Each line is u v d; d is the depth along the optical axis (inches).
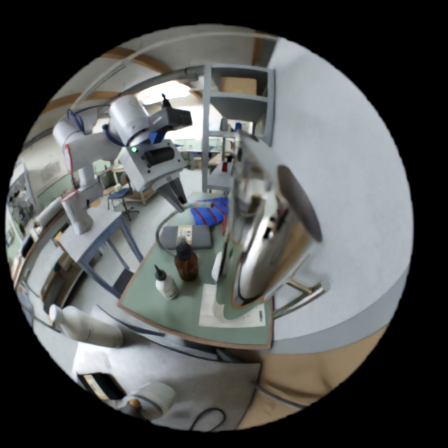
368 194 2.40
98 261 50.90
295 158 11.56
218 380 6.02
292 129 11.03
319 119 5.04
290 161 13.11
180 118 5.78
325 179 6.44
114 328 8.27
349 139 2.73
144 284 12.99
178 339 30.78
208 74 12.89
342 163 4.18
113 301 37.11
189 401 3.28
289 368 3.70
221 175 39.36
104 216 22.14
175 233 18.44
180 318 10.45
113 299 37.80
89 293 35.97
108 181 130.73
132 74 30.24
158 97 83.62
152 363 6.96
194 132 154.40
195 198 29.37
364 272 2.33
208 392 4.62
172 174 9.76
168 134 161.13
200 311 11.19
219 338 8.97
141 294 11.95
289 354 4.94
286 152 14.22
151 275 14.06
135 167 6.87
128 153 6.41
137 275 13.79
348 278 3.39
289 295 9.38
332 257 5.26
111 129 6.54
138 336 9.27
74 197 14.13
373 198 2.05
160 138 7.50
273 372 4.82
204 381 5.91
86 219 18.10
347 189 4.14
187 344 29.64
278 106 14.06
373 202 2.08
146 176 7.44
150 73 38.84
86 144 5.41
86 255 14.82
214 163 65.25
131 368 5.57
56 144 32.61
